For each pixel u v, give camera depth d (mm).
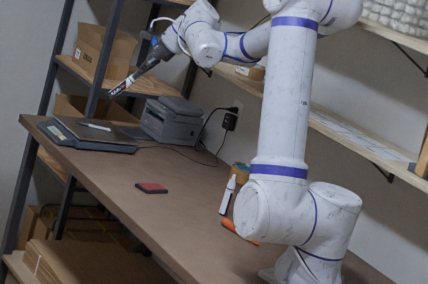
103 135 3313
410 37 2620
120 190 2930
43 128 3291
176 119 3602
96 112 4107
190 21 3020
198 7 3030
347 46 3136
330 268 2489
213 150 3726
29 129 3368
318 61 3251
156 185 3042
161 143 3616
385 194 2932
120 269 3524
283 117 2407
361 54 3077
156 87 3884
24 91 3975
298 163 2399
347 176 3080
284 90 2415
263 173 2393
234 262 2612
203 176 3348
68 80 4071
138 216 2748
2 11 3787
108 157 3236
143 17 4157
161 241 2606
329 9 2482
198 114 3657
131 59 4205
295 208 2389
